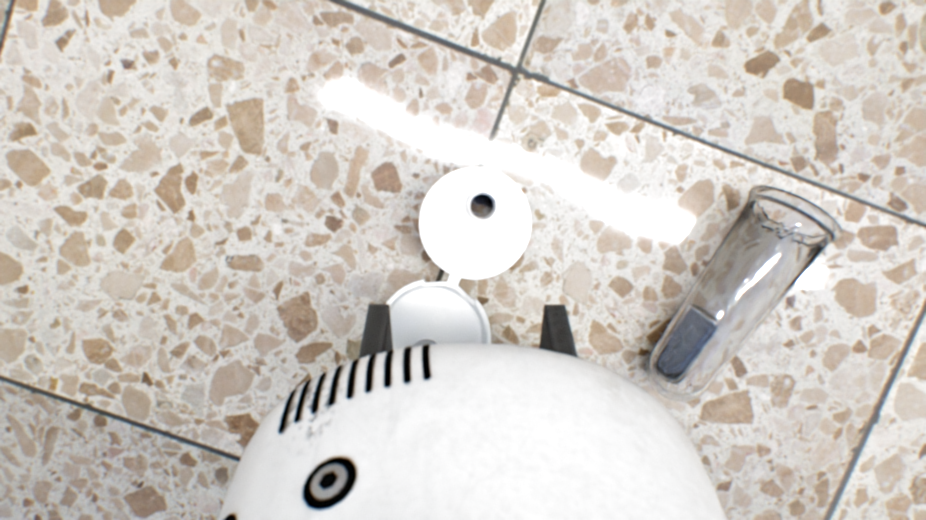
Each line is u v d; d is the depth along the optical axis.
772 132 0.162
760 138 0.163
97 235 0.165
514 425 0.074
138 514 0.174
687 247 0.166
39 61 0.160
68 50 0.160
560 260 0.166
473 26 0.159
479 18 0.159
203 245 0.165
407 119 0.162
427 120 0.162
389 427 0.075
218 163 0.163
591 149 0.163
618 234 0.165
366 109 0.161
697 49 0.160
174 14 0.159
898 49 0.160
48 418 0.170
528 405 0.077
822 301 0.167
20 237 0.165
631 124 0.162
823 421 0.171
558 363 0.087
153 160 0.163
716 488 0.173
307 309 0.167
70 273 0.166
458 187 0.146
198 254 0.166
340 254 0.166
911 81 0.161
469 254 0.148
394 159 0.163
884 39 0.160
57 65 0.160
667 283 0.167
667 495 0.072
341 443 0.075
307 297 0.167
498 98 0.161
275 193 0.164
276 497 0.072
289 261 0.166
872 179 0.164
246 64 0.160
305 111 0.161
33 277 0.166
